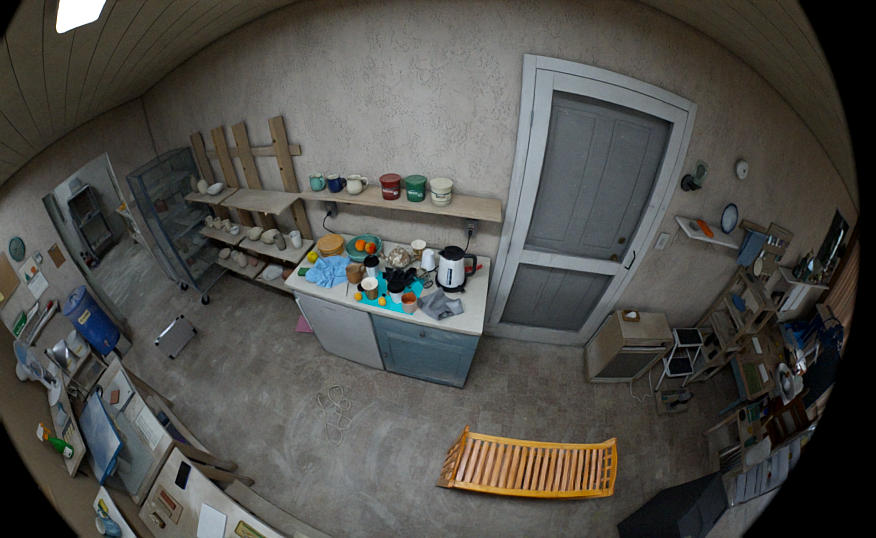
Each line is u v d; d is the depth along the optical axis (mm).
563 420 1368
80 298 1075
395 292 1271
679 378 1267
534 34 855
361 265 1474
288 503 936
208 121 1680
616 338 1341
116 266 2826
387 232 1772
